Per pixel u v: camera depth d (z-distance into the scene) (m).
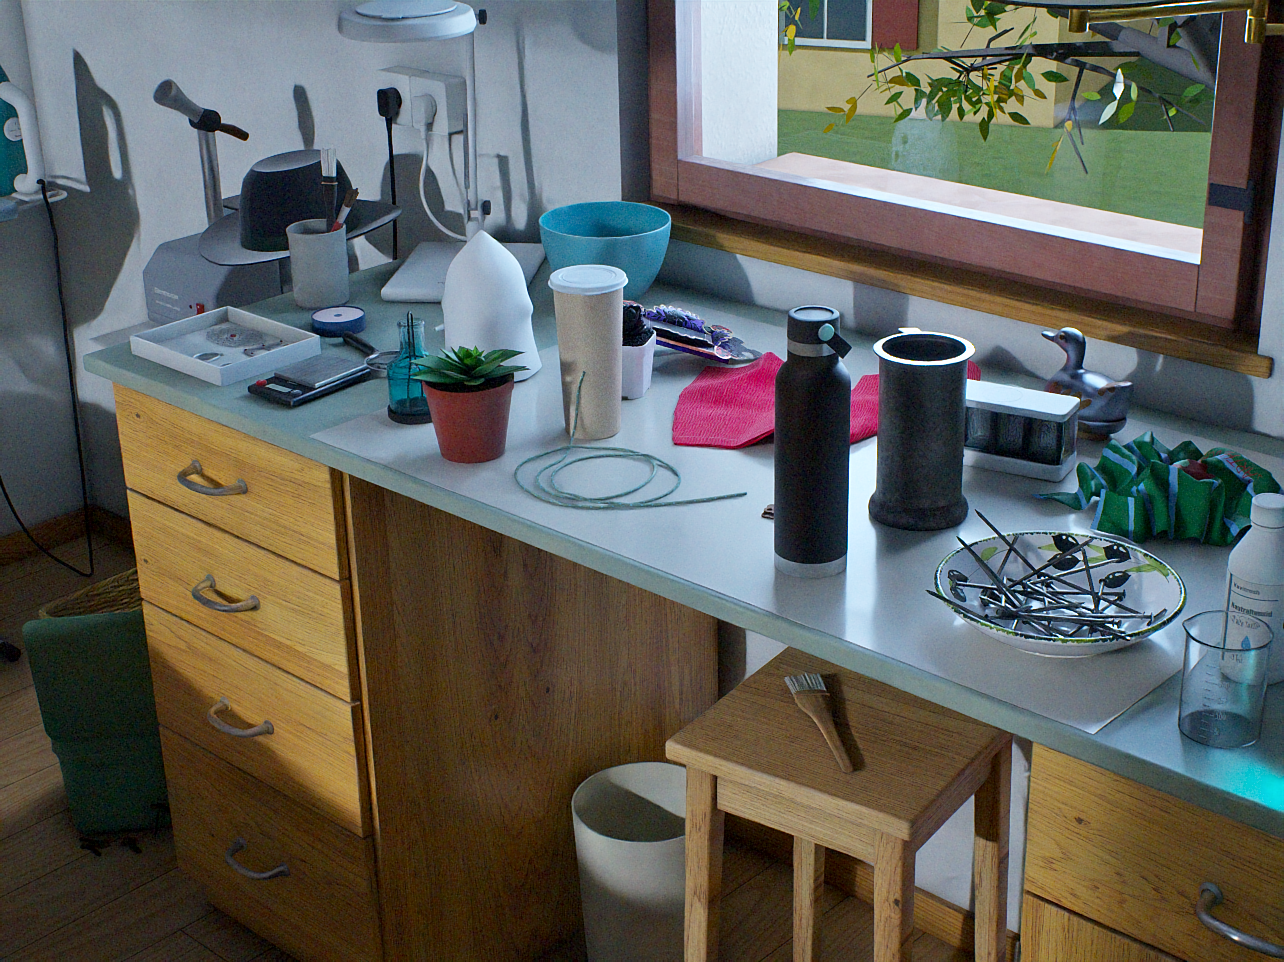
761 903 2.984
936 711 2.273
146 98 3.665
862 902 2.980
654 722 2.944
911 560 1.996
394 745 2.545
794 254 2.687
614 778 2.846
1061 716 1.706
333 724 2.524
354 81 3.236
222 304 3.160
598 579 2.763
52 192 3.658
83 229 3.961
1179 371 2.348
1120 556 1.907
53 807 3.278
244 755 2.705
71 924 2.978
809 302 2.711
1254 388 2.287
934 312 2.570
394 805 2.573
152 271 3.250
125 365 2.593
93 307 4.027
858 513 2.104
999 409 2.166
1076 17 1.914
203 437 2.527
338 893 2.645
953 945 2.878
